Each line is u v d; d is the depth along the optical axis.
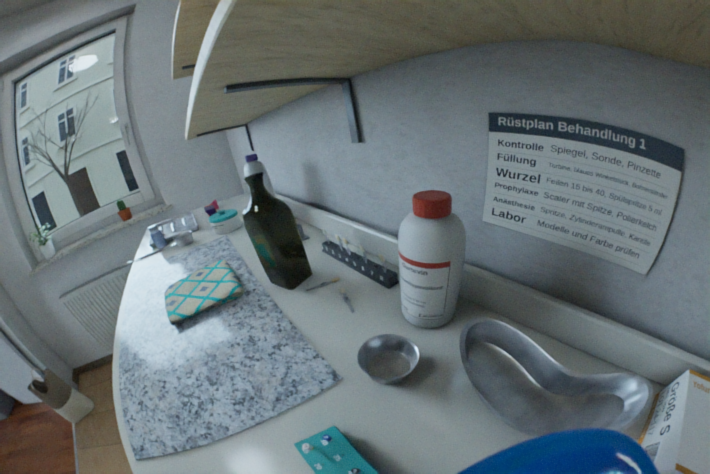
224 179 1.262
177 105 0.947
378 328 0.292
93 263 0.892
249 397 0.205
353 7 0.100
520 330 0.243
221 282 0.395
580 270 0.199
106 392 0.740
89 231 0.920
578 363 0.172
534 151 0.193
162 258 0.566
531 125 0.182
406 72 0.258
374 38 0.163
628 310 0.152
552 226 0.209
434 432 0.155
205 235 0.680
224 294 0.360
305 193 0.664
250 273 0.446
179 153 1.057
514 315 0.254
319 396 0.209
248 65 0.185
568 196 0.184
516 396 0.166
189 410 0.180
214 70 0.171
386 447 0.148
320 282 0.400
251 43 0.133
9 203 0.384
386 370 0.230
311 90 0.399
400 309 0.318
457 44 0.177
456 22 0.121
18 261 0.467
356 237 0.476
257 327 0.310
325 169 0.522
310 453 0.129
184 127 1.020
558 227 0.204
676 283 0.093
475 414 0.163
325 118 0.435
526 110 0.180
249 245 0.570
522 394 0.166
